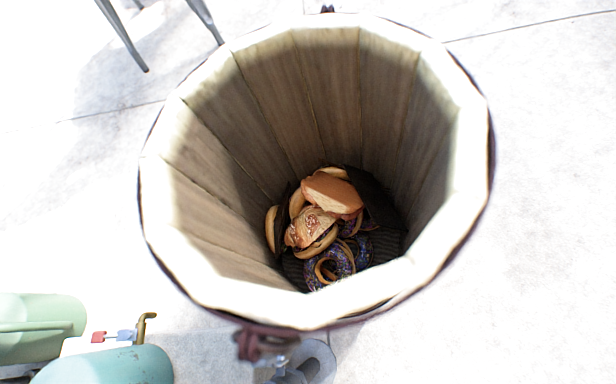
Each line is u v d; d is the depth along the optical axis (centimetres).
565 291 54.1
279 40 34.0
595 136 64.1
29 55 129.6
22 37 138.0
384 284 20.3
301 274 62.0
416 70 30.0
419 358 54.7
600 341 50.3
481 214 21.2
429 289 58.9
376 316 20.0
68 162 96.4
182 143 33.0
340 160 60.3
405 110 36.1
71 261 80.2
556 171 62.8
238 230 44.7
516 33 79.2
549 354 51.0
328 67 37.3
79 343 53.2
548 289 54.8
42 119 108.7
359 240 59.1
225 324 64.7
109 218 83.4
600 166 61.4
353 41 32.8
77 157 96.4
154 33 115.8
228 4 113.0
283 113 45.2
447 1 89.3
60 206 89.2
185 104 33.0
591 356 49.7
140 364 41.4
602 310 51.9
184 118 33.0
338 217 48.3
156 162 29.3
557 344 51.3
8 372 71.1
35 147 103.0
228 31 106.2
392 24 30.0
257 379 46.1
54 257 82.0
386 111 39.1
